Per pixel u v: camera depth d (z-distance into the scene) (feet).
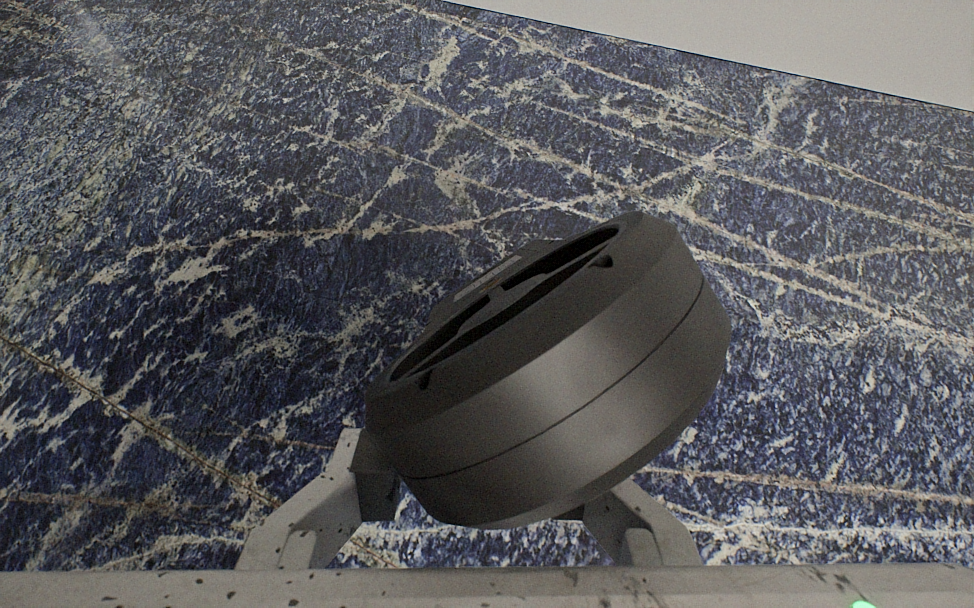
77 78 1.403
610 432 0.279
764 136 1.389
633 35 1.485
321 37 1.477
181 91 1.395
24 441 1.061
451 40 1.485
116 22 1.479
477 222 1.272
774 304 1.213
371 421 0.347
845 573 0.302
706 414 1.116
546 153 1.352
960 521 1.050
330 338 1.156
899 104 1.440
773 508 1.050
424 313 1.183
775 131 1.396
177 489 1.036
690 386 0.294
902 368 1.164
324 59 1.448
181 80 1.409
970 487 1.075
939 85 1.390
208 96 1.391
